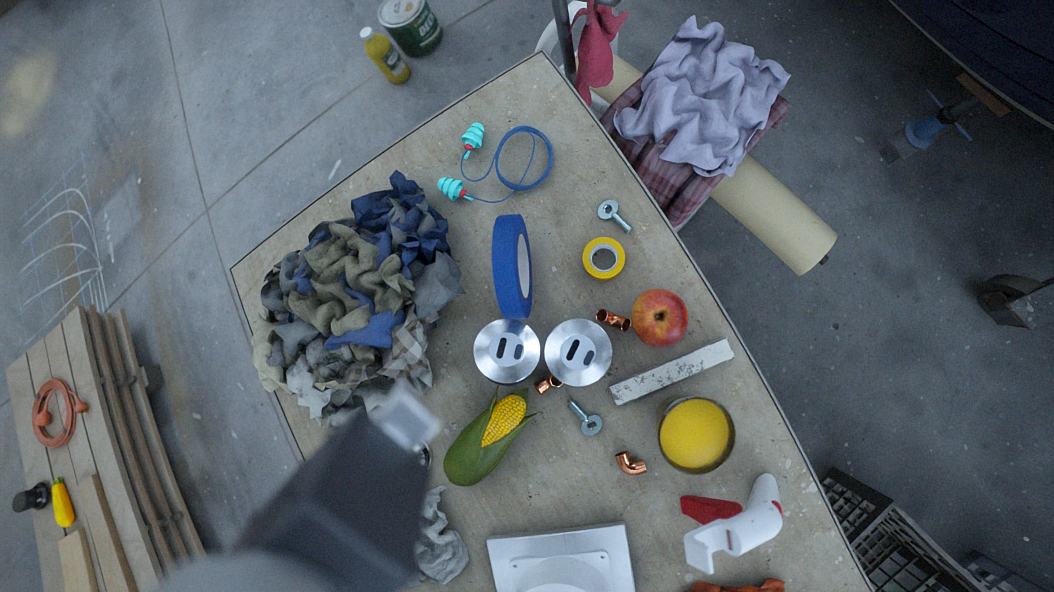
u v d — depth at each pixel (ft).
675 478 1.722
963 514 3.282
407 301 1.805
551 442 1.848
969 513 3.273
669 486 1.723
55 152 6.821
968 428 3.351
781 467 1.631
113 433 4.363
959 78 2.581
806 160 3.989
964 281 3.496
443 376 1.980
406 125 4.971
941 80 3.724
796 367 3.818
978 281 3.466
